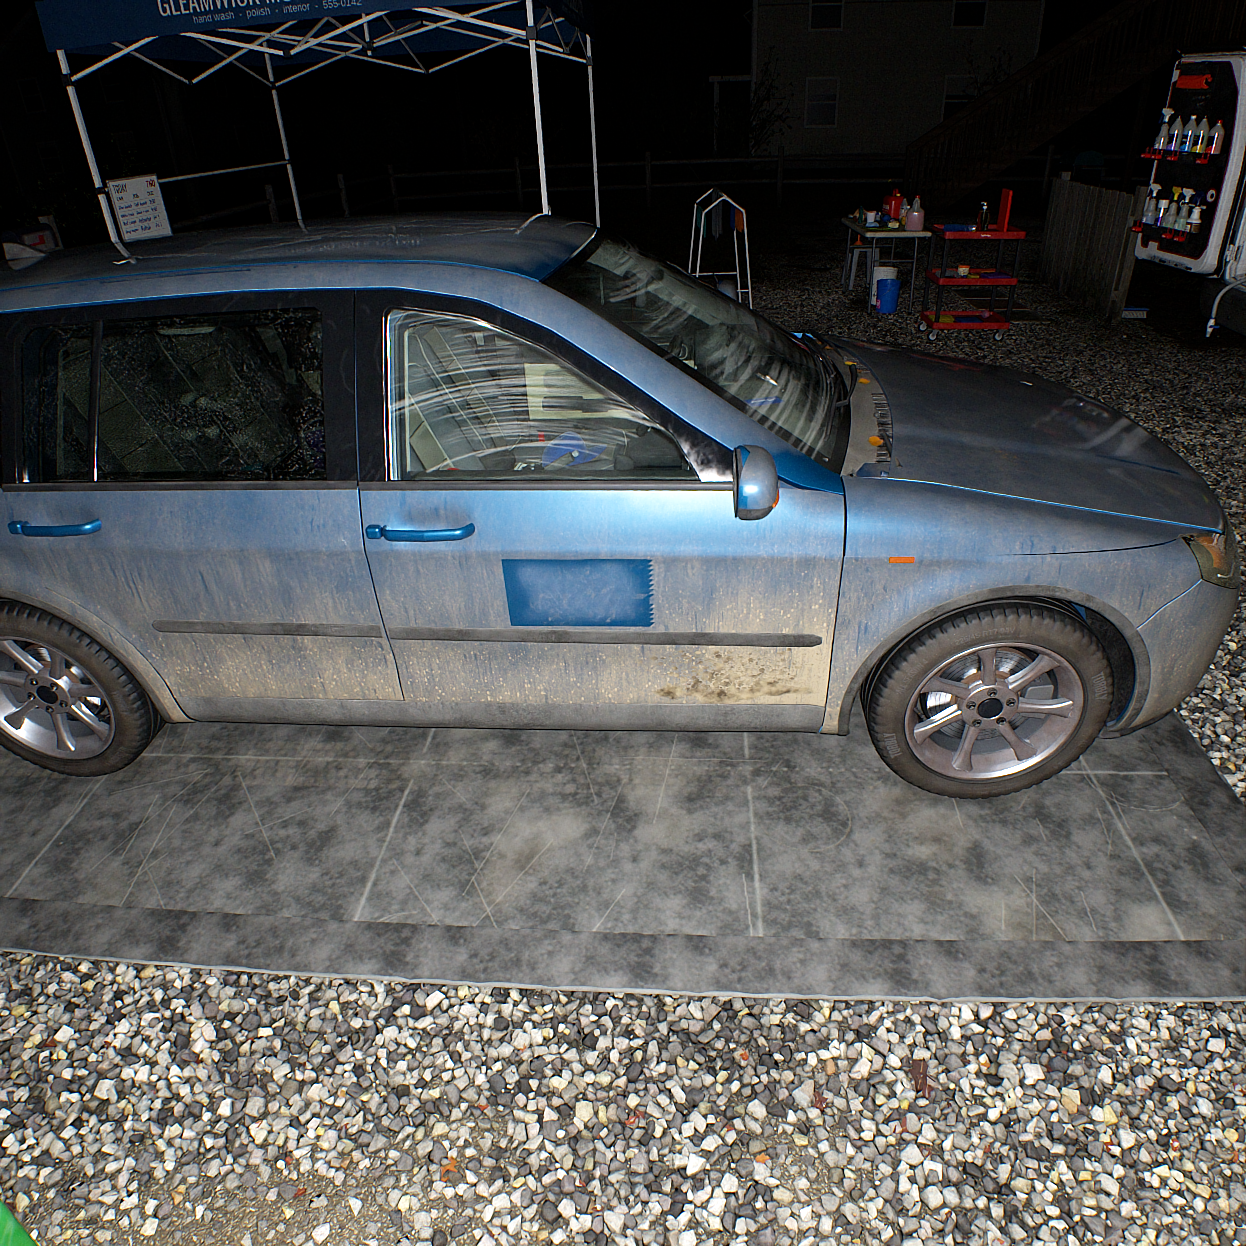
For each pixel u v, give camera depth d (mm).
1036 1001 1791
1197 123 5081
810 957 1920
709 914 2043
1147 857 2117
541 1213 1491
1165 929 1928
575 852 2232
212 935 2028
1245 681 2762
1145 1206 1433
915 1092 1649
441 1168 1563
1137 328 7027
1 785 2532
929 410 2345
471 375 3175
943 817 2281
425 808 2396
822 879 2119
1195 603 1964
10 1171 1549
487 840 2280
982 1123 1587
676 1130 1615
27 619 2220
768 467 1653
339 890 2147
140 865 2233
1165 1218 1416
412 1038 1797
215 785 2506
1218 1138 1523
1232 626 3042
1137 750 2468
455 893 2126
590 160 35573
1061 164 13572
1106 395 5439
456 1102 1679
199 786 2505
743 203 17063
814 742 2575
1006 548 1897
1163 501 2088
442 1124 1629
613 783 2455
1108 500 2041
